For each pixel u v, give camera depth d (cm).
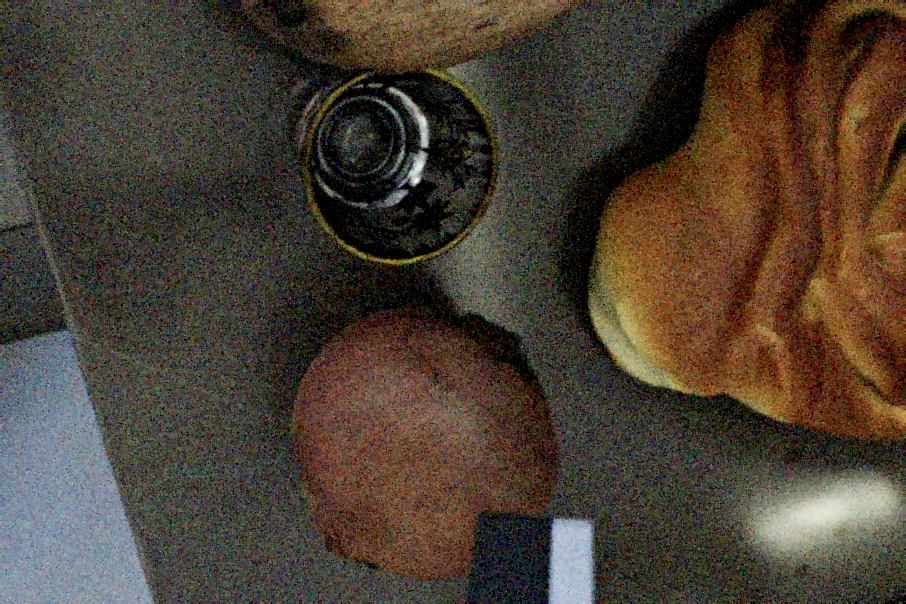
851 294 27.6
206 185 25.6
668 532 33.7
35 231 109.9
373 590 30.7
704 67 29.2
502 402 22.8
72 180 24.6
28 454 72.6
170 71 24.6
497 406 22.6
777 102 26.6
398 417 22.0
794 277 26.6
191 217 25.7
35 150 24.1
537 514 23.9
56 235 24.8
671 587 34.5
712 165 27.0
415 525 22.1
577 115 28.4
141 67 24.3
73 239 25.0
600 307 28.8
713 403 32.8
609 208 27.9
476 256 28.6
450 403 22.1
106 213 25.0
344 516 22.8
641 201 27.2
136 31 24.1
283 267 26.9
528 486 22.9
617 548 33.2
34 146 24.1
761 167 26.3
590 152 28.8
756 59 27.4
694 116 29.5
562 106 28.1
